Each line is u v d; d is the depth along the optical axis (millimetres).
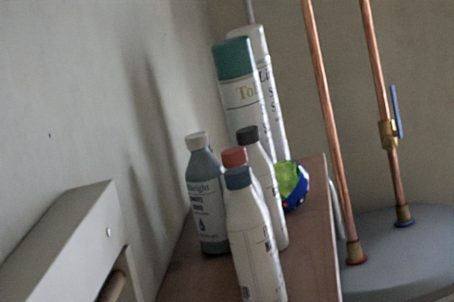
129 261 795
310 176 1378
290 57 2166
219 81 1277
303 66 2169
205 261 1137
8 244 657
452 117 2167
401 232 1935
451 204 2217
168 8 1575
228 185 906
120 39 1153
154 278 1084
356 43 2145
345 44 2148
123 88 1116
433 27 2121
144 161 1153
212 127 1833
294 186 1211
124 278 789
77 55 938
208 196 1121
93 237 704
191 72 1696
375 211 2126
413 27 2125
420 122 2176
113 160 1000
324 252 1055
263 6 2144
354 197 2234
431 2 2108
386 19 2126
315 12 2136
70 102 880
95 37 1027
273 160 1299
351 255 1840
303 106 2191
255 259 901
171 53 1516
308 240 1109
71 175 838
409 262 1777
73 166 850
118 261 791
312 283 976
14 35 757
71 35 930
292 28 2150
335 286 952
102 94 1009
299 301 940
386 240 1910
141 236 1060
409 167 2204
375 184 2221
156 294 1078
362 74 2161
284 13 2143
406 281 1701
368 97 2173
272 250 912
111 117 1029
